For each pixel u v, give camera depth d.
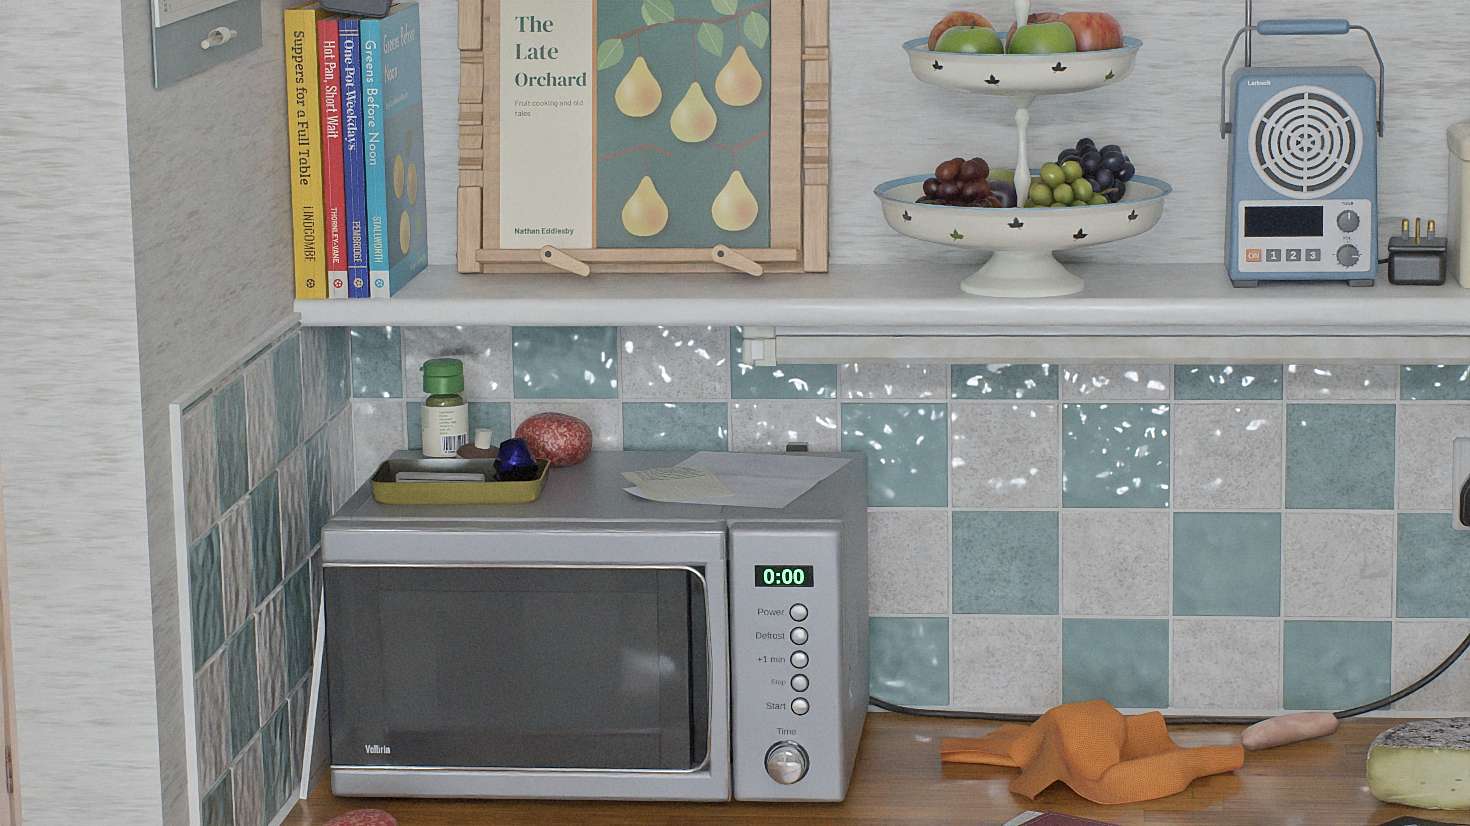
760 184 3.215
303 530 3.169
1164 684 3.336
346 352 3.345
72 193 2.638
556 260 3.209
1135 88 3.239
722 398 3.328
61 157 2.633
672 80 3.224
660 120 3.225
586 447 3.248
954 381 3.301
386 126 3.136
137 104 2.652
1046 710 3.351
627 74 3.228
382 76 3.118
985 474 3.315
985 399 3.304
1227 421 3.282
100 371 2.662
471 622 3.051
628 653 3.042
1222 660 3.326
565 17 3.234
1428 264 3.107
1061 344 3.126
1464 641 3.272
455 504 3.107
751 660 3.020
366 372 3.358
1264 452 3.284
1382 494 3.281
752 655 3.019
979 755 3.189
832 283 3.188
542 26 3.237
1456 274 3.116
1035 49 3.029
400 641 3.060
